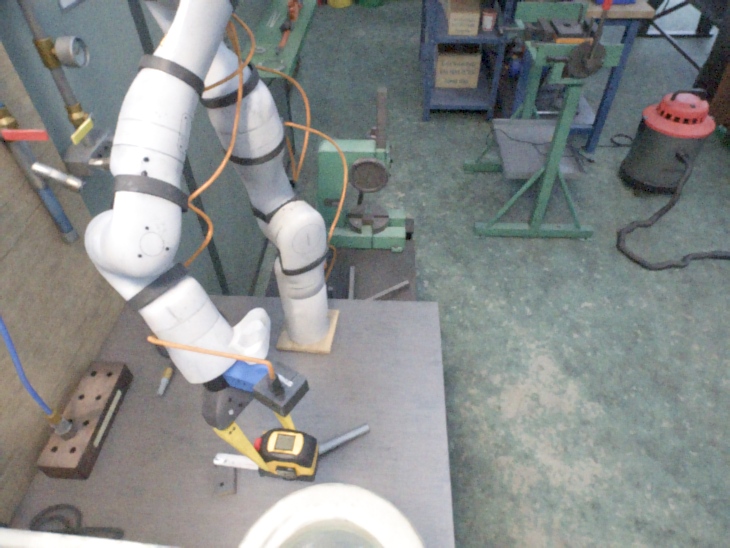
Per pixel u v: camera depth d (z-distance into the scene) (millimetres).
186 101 512
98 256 490
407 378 982
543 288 2311
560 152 2205
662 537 1550
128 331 1079
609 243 2525
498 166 2963
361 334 1062
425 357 1017
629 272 2376
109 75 1092
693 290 2286
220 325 562
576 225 2511
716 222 2628
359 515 414
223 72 625
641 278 2346
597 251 2484
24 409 827
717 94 3125
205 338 544
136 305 522
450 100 3417
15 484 811
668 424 1818
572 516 1598
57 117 927
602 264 2417
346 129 3396
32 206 832
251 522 796
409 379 980
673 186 2686
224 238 1881
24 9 775
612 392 1916
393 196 2841
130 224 467
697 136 2473
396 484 835
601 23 1764
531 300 2259
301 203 840
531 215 2497
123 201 470
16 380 807
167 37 495
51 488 840
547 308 2224
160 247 483
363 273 1390
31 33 855
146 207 479
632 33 2619
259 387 509
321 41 4553
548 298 2266
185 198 524
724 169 2976
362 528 412
